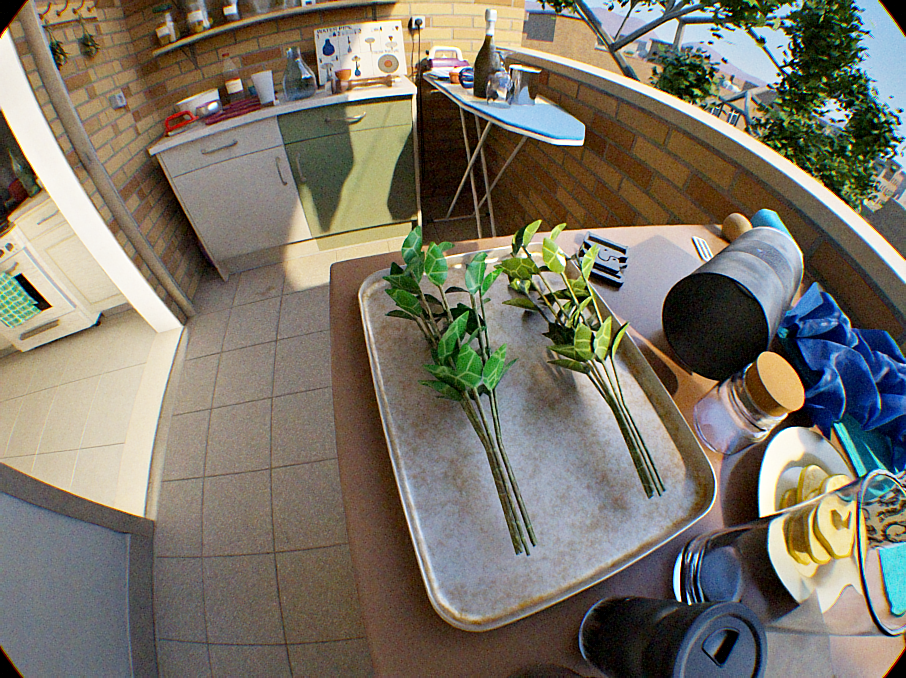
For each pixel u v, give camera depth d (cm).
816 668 8.5
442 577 16.8
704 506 17.9
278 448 106.7
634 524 18.4
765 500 16.9
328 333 139.2
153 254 110.9
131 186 99.8
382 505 19.6
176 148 98.4
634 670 8.9
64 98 48.6
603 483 20.3
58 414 102.4
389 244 178.4
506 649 14.2
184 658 57.2
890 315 24.9
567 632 14.7
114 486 88.2
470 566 17.2
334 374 25.7
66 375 117.2
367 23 109.9
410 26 122.6
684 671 6.7
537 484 20.4
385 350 26.9
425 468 21.1
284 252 166.5
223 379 122.9
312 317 144.8
